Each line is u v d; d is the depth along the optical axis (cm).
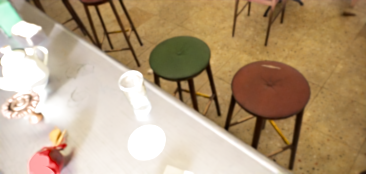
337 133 171.5
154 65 132.3
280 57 227.1
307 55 224.3
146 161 60.6
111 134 67.2
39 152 57.6
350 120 176.7
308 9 269.6
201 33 266.1
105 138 66.6
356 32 235.9
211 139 62.3
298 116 118.1
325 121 178.7
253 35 252.7
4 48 71.5
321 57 220.5
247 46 242.8
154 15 301.8
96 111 73.2
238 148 59.8
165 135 64.8
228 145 60.6
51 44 99.5
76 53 93.4
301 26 252.3
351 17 251.4
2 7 99.2
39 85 79.0
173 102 71.6
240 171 56.0
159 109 70.7
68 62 90.4
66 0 230.5
